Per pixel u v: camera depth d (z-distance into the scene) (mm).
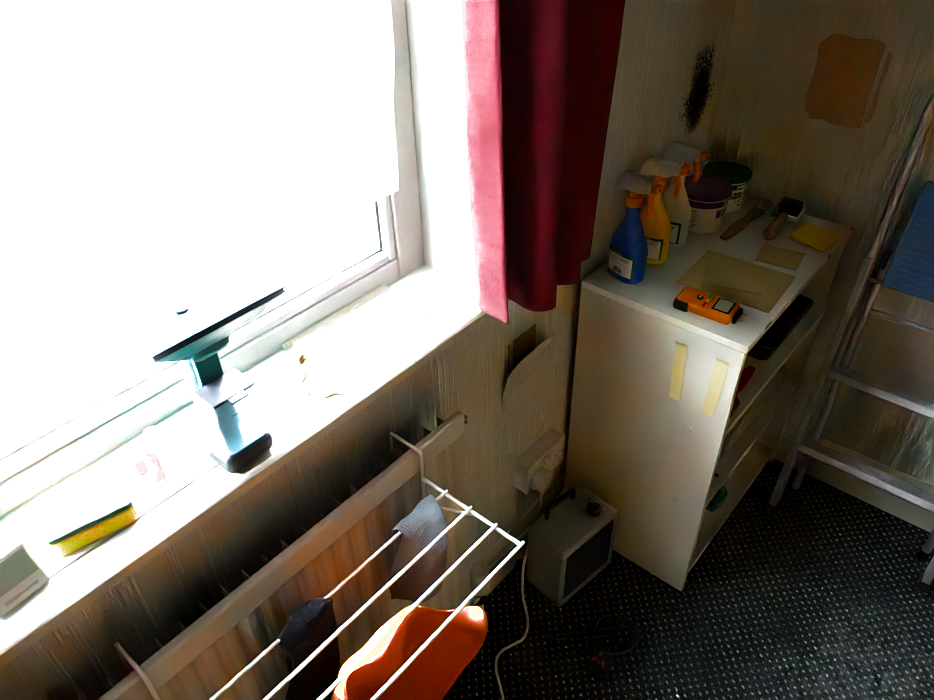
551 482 1871
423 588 1150
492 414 1477
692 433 1507
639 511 1740
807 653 1653
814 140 1639
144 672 864
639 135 1497
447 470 1239
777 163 1719
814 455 1805
